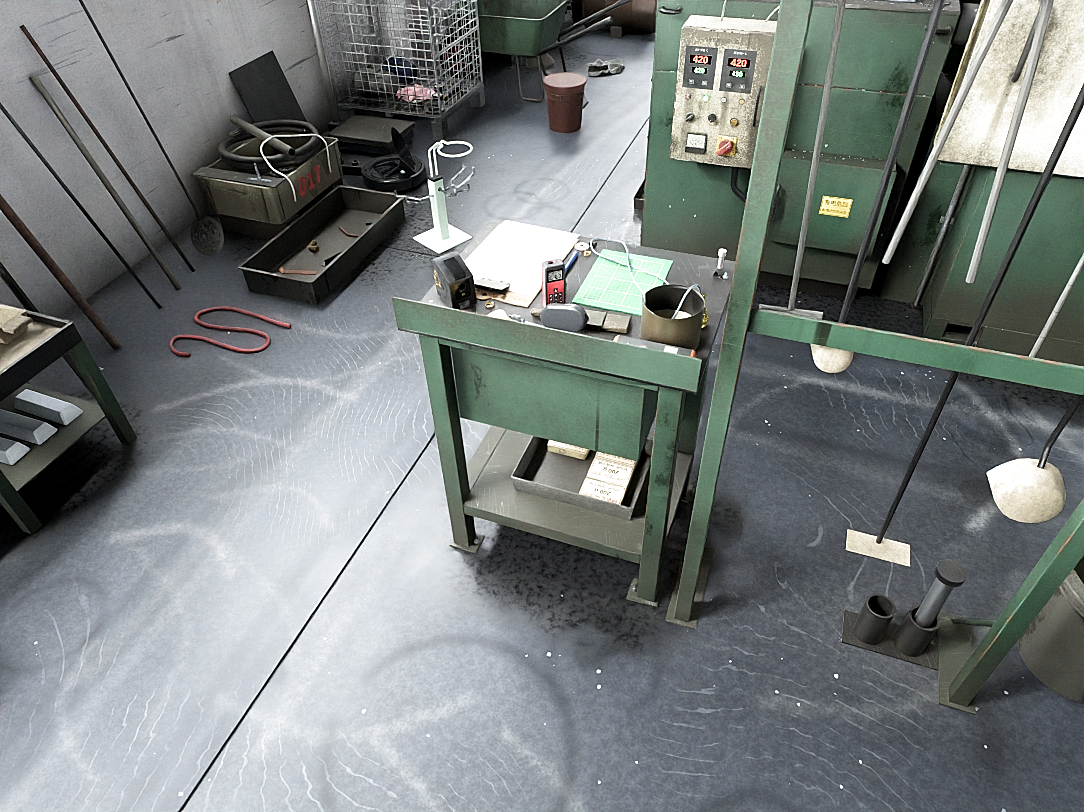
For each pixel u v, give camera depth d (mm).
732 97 2465
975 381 2641
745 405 2580
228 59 3636
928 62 2350
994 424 2479
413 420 2567
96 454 2485
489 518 2021
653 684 1837
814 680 1834
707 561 2096
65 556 2175
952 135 2306
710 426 1484
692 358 1391
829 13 2360
